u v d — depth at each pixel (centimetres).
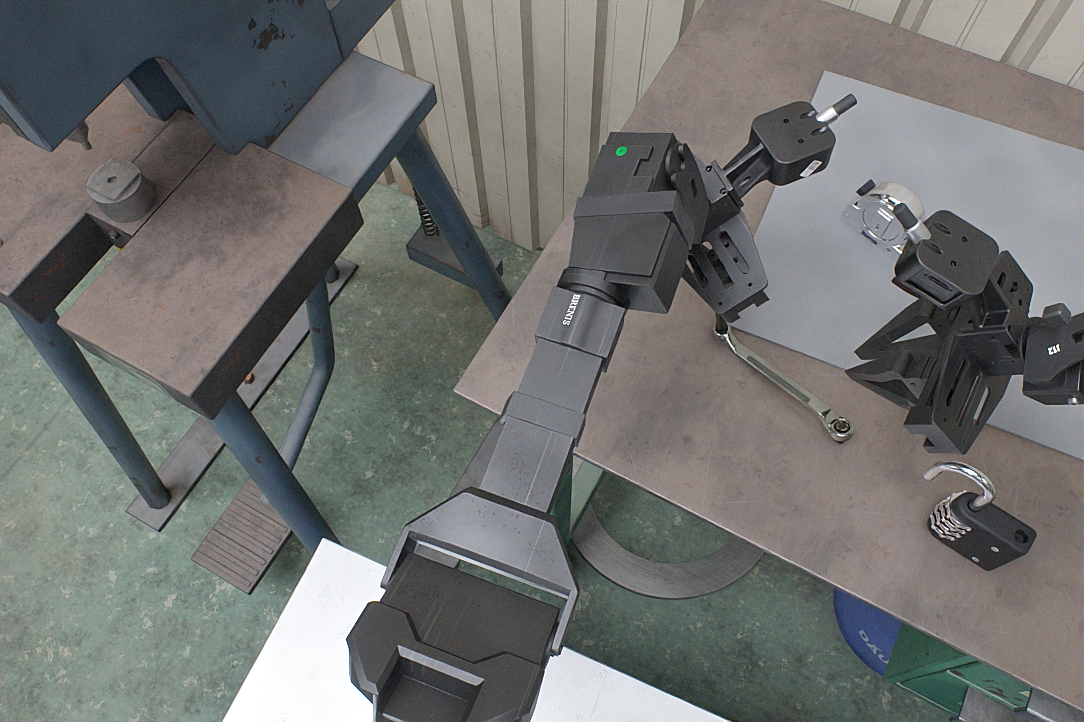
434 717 40.8
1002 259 58.9
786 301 79.3
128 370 80.2
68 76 65.3
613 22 120.8
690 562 151.6
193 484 160.6
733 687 144.2
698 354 77.3
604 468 72.9
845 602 142.7
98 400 117.9
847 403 75.0
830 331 77.8
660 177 52.4
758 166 59.2
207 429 165.2
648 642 147.7
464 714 39.4
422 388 169.6
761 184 85.6
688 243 52.4
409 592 44.3
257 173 86.0
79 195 85.1
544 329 49.9
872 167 85.9
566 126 142.7
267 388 169.8
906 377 58.6
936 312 60.8
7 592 153.3
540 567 44.9
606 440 73.8
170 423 167.2
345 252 184.1
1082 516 70.2
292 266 81.2
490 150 159.5
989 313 53.9
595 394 75.8
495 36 133.1
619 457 73.1
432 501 159.4
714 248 62.3
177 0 71.5
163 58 73.0
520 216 173.8
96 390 116.2
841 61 92.6
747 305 61.2
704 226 58.4
